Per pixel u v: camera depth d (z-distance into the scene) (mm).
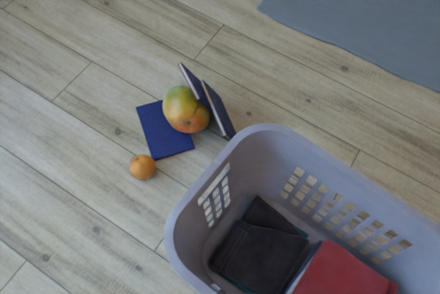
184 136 1077
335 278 827
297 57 1232
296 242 913
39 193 999
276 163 884
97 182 1018
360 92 1177
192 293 901
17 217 969
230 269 882
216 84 1174
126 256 934
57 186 1009
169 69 1194
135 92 1151
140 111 1109
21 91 1140
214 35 1263
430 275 785
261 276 878
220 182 816
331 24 1292
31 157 1045
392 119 1137
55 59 1197
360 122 1129
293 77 1195
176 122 1002
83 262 925
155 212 986
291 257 896
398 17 1317
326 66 1219
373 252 880
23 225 960
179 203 719
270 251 906
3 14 1275
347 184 779
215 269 909
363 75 1207
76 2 1310
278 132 798
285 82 1186
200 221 843
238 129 1105
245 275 877
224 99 1150
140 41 1241
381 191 743
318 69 1212
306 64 1220
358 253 922
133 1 1320
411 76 1197
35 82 1156
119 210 985
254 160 882
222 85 1173
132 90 1154
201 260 926
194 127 1015
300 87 1179
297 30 1279
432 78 1196
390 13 1324
